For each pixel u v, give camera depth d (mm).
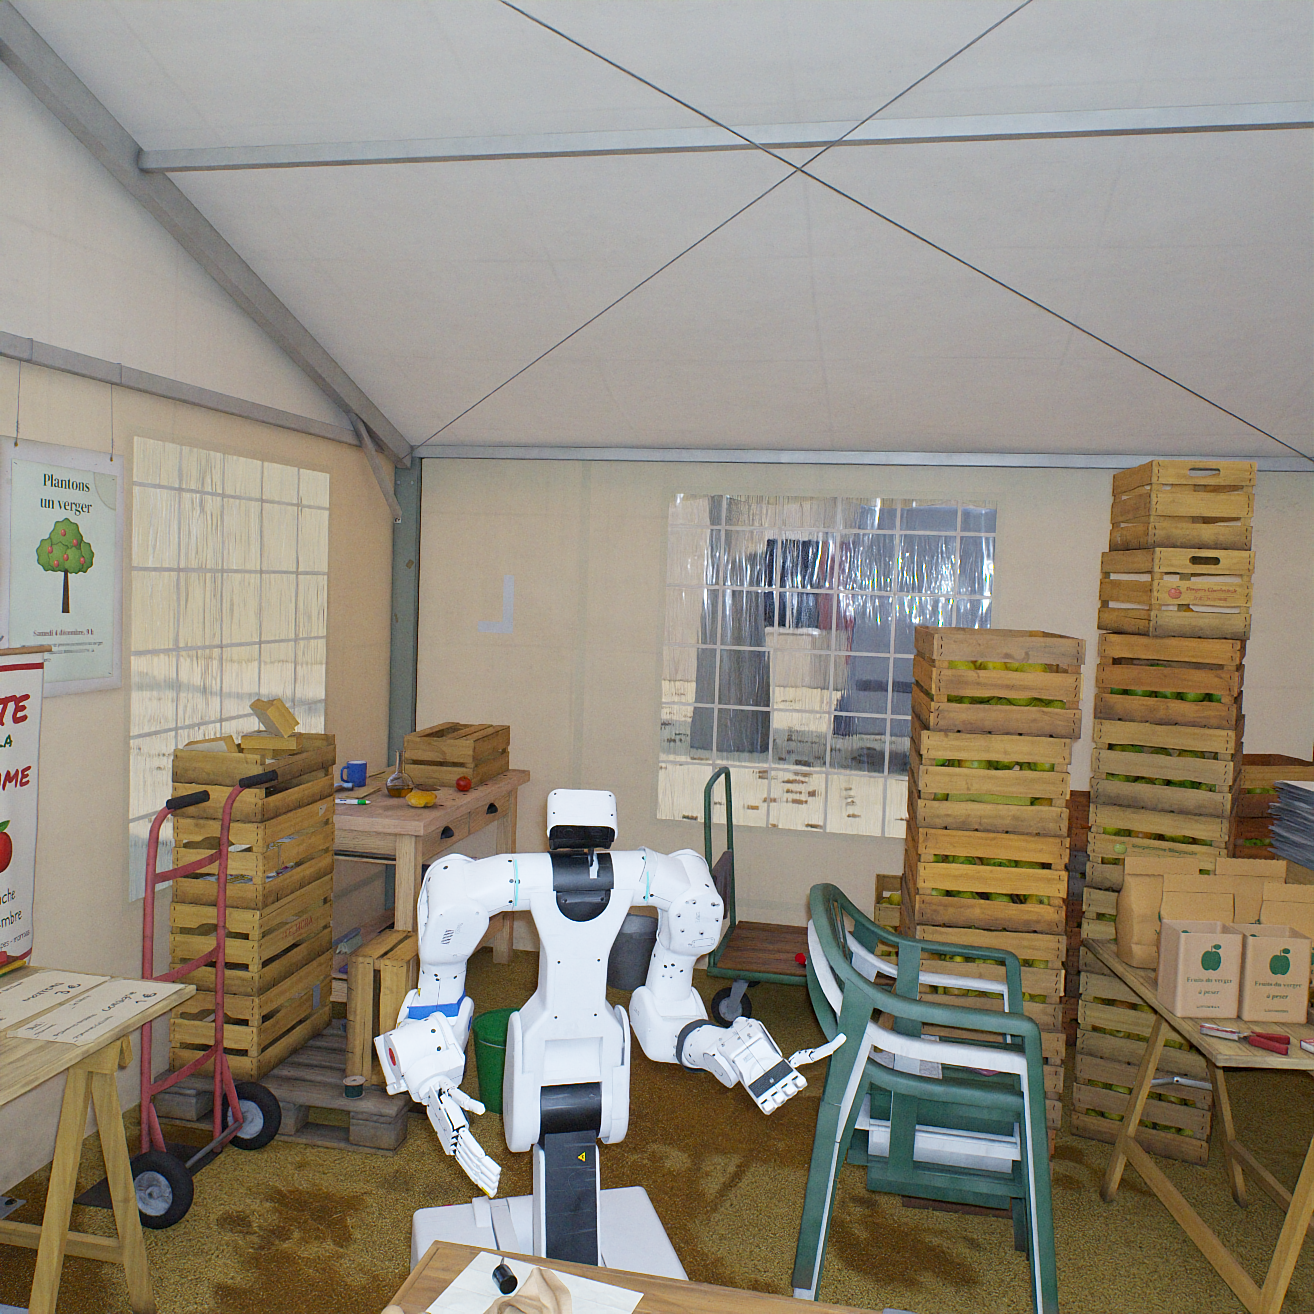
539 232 3653
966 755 3228
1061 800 3200
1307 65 2725
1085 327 3849
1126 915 3138
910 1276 2983
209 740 3626
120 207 3486
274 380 4367
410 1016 2186
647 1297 1612
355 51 2978
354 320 4323
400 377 4745
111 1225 3080
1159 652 3617
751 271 3725
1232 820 3829
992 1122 2672
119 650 3550
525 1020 2193
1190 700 3596
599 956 2157
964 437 4759
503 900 2093
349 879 5188
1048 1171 2528
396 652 5437
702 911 2186
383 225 3708
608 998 4868
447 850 5501
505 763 5217
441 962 2124
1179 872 3149
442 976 2170
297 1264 2938
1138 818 3683
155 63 3101
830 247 3561
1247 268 3469
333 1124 3682
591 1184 2188
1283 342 3844
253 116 3278
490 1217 2472
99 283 3416
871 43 2779
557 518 5303
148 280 3627
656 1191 3351
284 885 3739
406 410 5053
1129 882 3139
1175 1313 2870
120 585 3540
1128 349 3959
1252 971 2746
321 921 4011
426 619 5456
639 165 3301
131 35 3007
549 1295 1542
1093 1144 3735
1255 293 3589
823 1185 2623
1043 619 4901
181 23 2944
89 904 3505
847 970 2626
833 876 5135
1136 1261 3087
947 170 3184
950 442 4825
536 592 5342
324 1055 3851
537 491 5316
